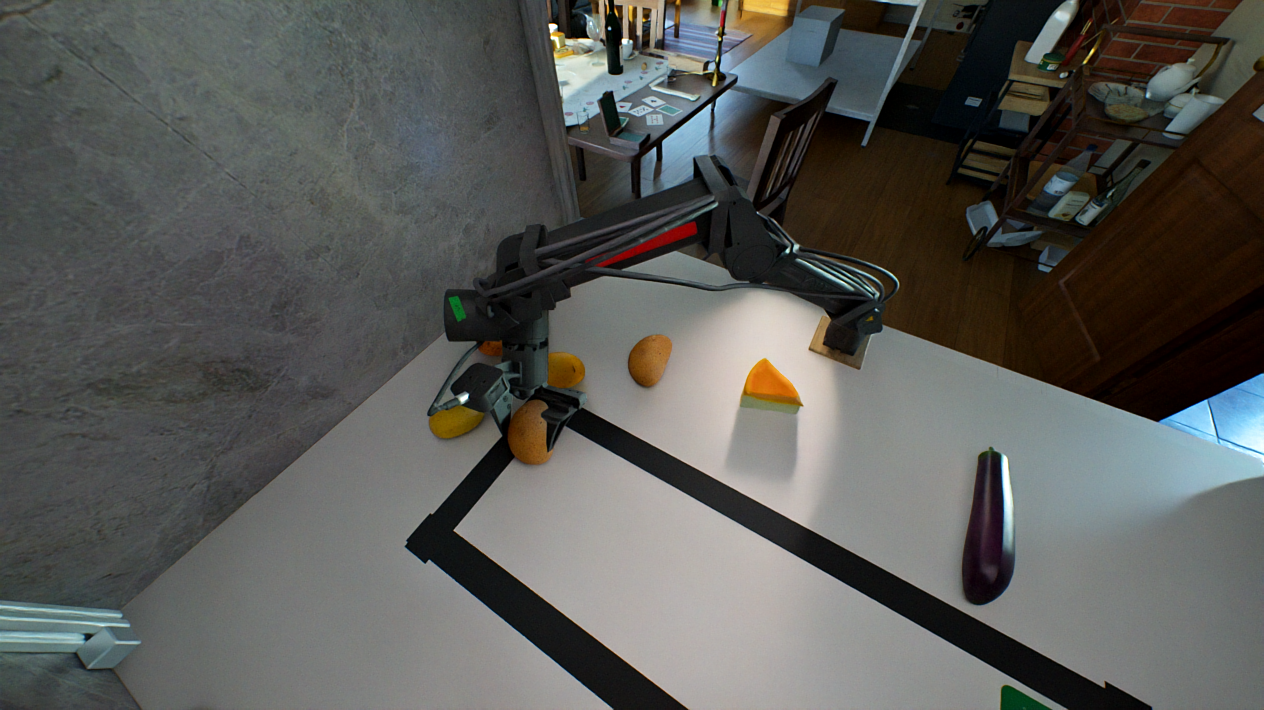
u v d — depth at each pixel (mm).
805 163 2845
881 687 427
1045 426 612
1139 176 1982
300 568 498
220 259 427
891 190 2625
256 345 486
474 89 599
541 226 433
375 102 494
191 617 468
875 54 3551
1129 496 548
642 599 476
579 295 790
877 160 2865
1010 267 2158
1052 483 559
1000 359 1784
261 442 535
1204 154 1296
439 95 558
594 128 1517
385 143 522
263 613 470
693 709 417
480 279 437
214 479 504
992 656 442
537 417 566
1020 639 452
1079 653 444
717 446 594
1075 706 417
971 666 437
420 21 502
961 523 527
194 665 441
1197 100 1478
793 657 442
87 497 411
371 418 626
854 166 2815
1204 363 1263
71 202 333
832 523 528
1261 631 456
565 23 2432
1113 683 429
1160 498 546
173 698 425
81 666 420
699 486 558
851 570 494
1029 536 517
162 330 410
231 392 483
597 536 519
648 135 1436
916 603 473
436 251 652
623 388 657
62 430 378
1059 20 2098
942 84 3710
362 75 472
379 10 461
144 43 333
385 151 526
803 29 3255
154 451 442
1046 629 457
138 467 436
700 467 575
